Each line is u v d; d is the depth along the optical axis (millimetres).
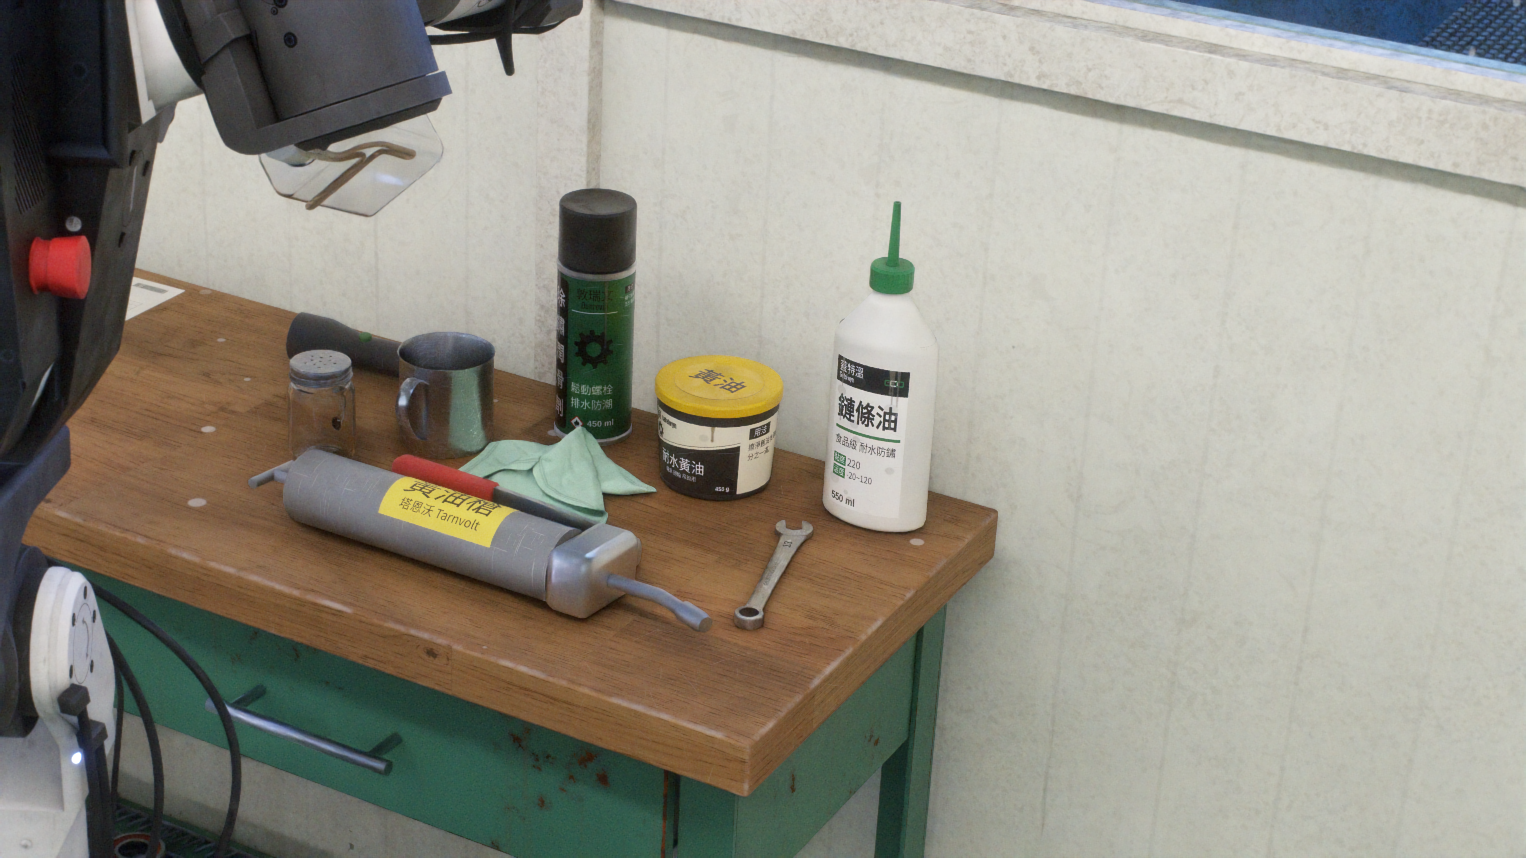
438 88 1363
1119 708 2136
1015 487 2107
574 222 2052
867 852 2323
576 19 2122
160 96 1362
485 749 1891
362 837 2640
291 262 2401
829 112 2063
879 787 2289
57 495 2002
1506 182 1797
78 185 1325
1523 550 1913
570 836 1882
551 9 1567
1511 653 1948
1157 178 1946
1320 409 1950
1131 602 2093
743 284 2164
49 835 1529
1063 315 2027
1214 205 1932
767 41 2067
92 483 2024
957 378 2096
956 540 2011
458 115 2244
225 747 2029
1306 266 1914
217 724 2024
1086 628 2123
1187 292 1968
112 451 2076
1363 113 1828
